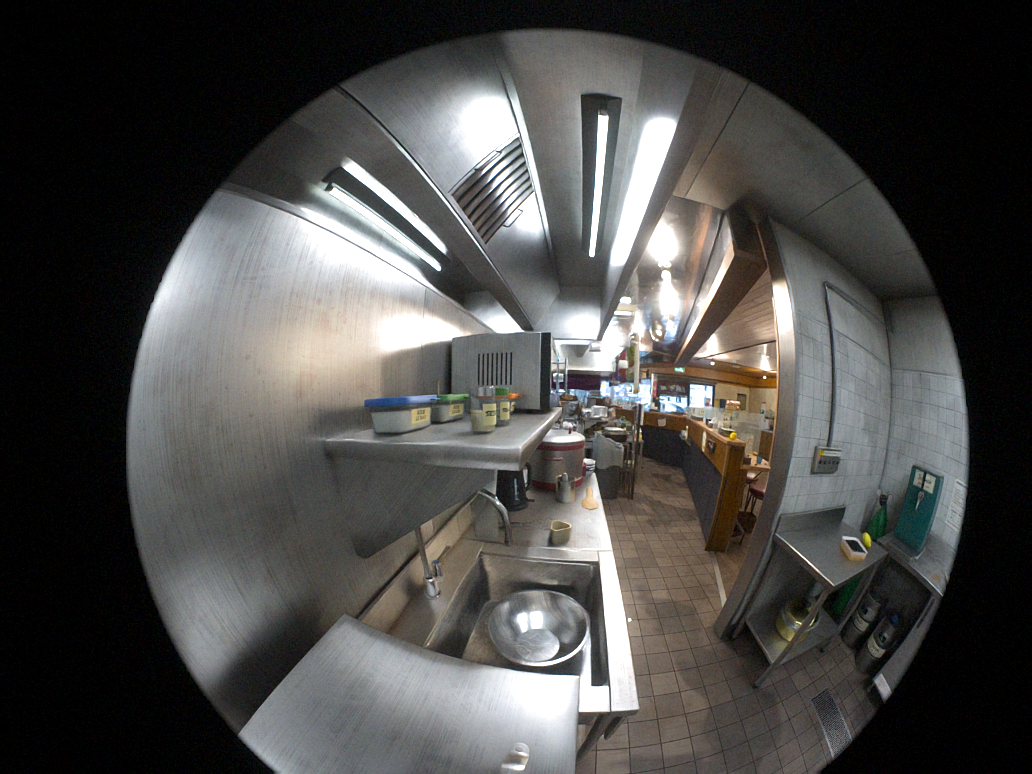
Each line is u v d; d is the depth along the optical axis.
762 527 0.992
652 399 7.488
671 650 1.110
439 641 0.514
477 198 0.591
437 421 0.550
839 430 0.778
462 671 0.251
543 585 0.869
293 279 0.207
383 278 0.431
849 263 0.447
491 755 0.132
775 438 0.948
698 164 0.464
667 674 0.947
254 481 0.201
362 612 0.402
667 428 5.253
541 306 2.035
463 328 0.913
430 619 0.526
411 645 0.277
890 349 0.513
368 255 0.358
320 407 0.337
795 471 0.867
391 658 0.243
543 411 0.962
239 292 0.114
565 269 1.794
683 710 0.691
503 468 0.318
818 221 0.366
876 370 0.620
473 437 0.375
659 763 0.424
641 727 0.654
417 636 0.462
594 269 1.759
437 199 0.474
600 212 0.964
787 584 0.994
